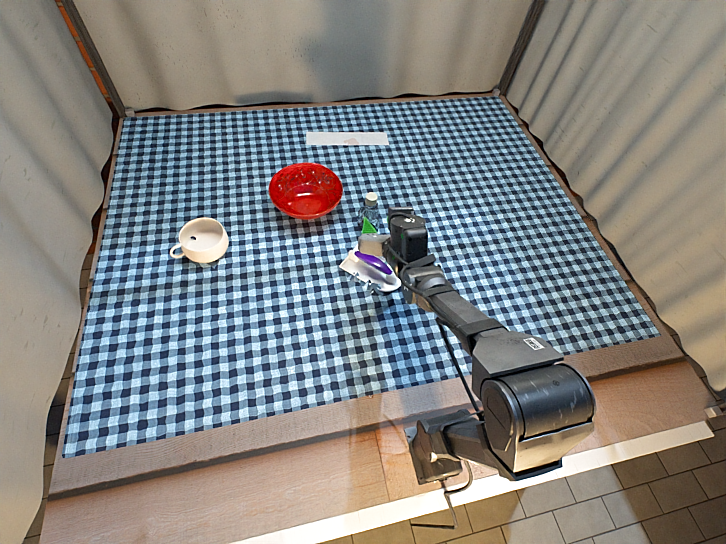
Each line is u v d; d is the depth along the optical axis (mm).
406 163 1134
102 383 724
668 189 857
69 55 908
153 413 702
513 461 350
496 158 1180
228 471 662
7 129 664
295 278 885
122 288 835
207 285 856
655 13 833
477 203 1066
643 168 913
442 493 673
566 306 903
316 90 1228
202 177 1036
